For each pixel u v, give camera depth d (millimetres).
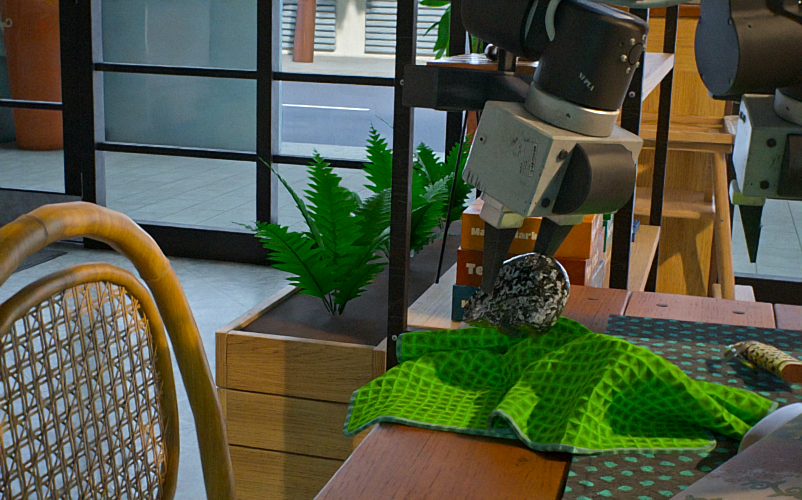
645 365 734
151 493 972
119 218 914
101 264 901
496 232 716
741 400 751
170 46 7457
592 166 679
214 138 7507
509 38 707
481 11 712
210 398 1030
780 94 773
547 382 776
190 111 7513
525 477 690
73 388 864
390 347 1714
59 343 847
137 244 942
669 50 2462
